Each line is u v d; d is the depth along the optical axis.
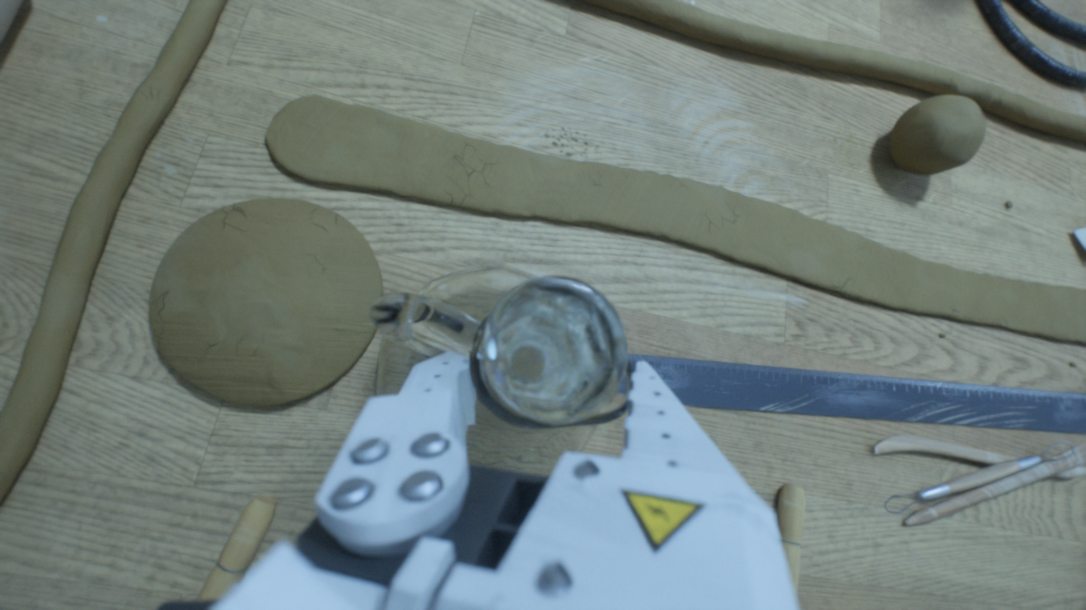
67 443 0.211
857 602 0.268
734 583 0.052
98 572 0.204
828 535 0.273
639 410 0.104
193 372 0.220
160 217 0.239
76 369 0.218
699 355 0.282
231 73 0.262
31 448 0.204
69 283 0.213
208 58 0.261
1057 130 0.375
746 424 0.278
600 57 0.314
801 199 0.322
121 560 0.206
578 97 0.304
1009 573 0.292
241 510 0.219
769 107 0.333
